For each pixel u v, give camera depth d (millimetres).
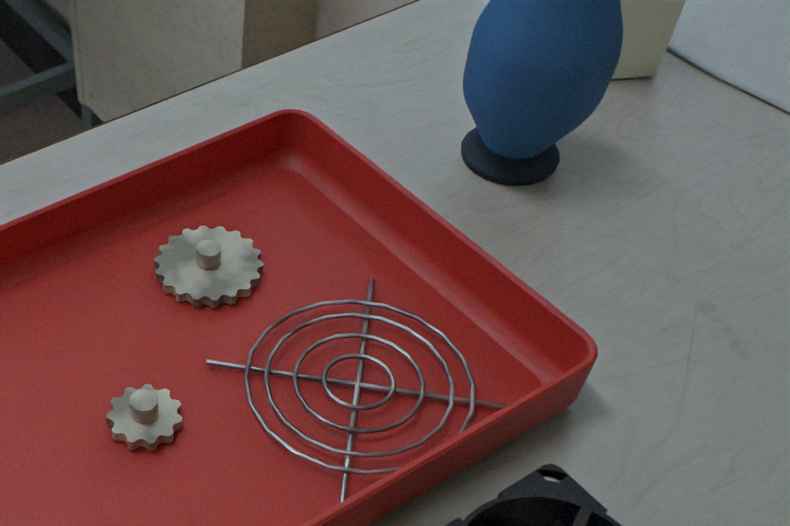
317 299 356
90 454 316
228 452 315
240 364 333
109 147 419
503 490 282
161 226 383
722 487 305
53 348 344
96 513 302
